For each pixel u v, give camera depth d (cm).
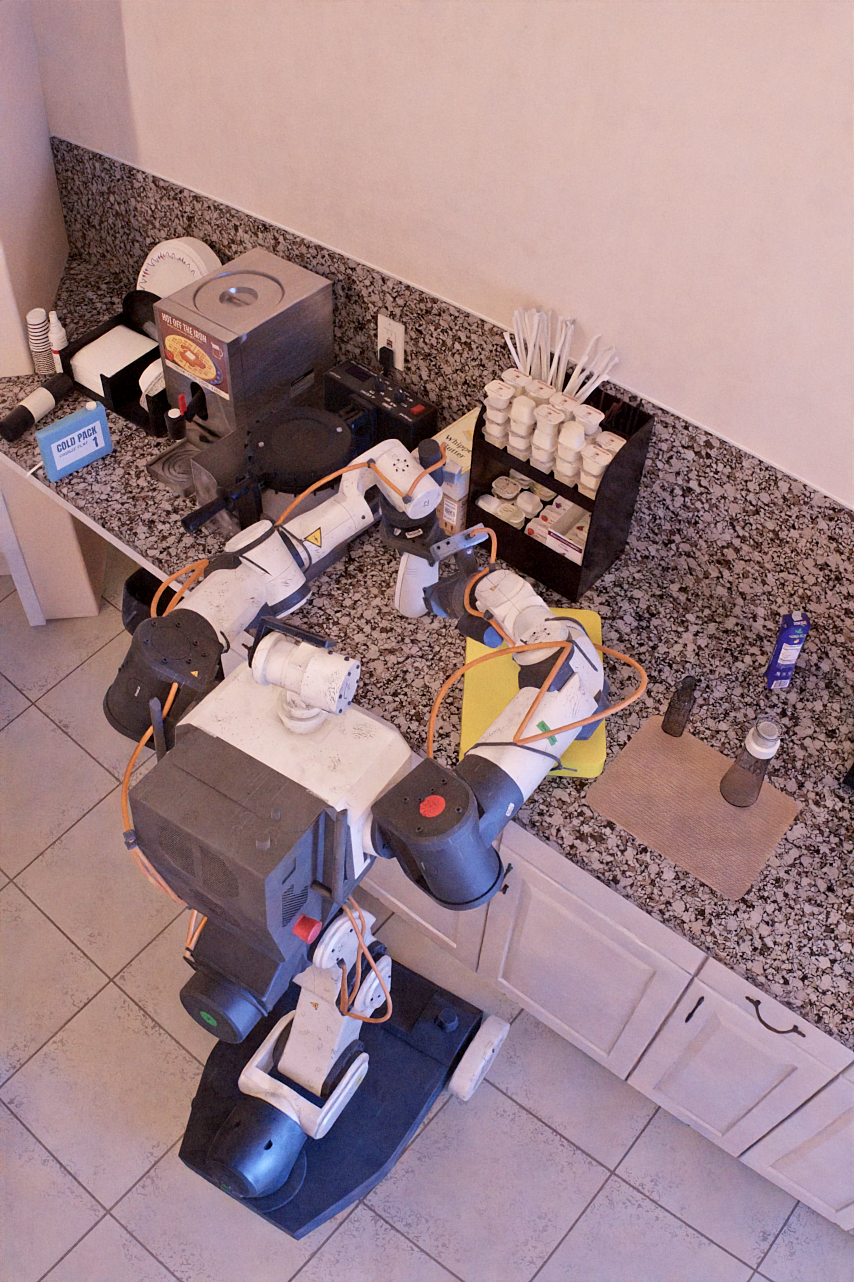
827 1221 213.5
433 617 201.7
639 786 179.6
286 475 196.2
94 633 312.1
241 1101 198.4
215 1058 218.2
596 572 206.1
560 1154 224.0
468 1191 218.0
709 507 193.1
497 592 155.2
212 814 117.2
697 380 179.6
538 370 197.3
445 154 183.1
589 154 164.4
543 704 128.2
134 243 259.8
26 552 291.4
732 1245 210.5
